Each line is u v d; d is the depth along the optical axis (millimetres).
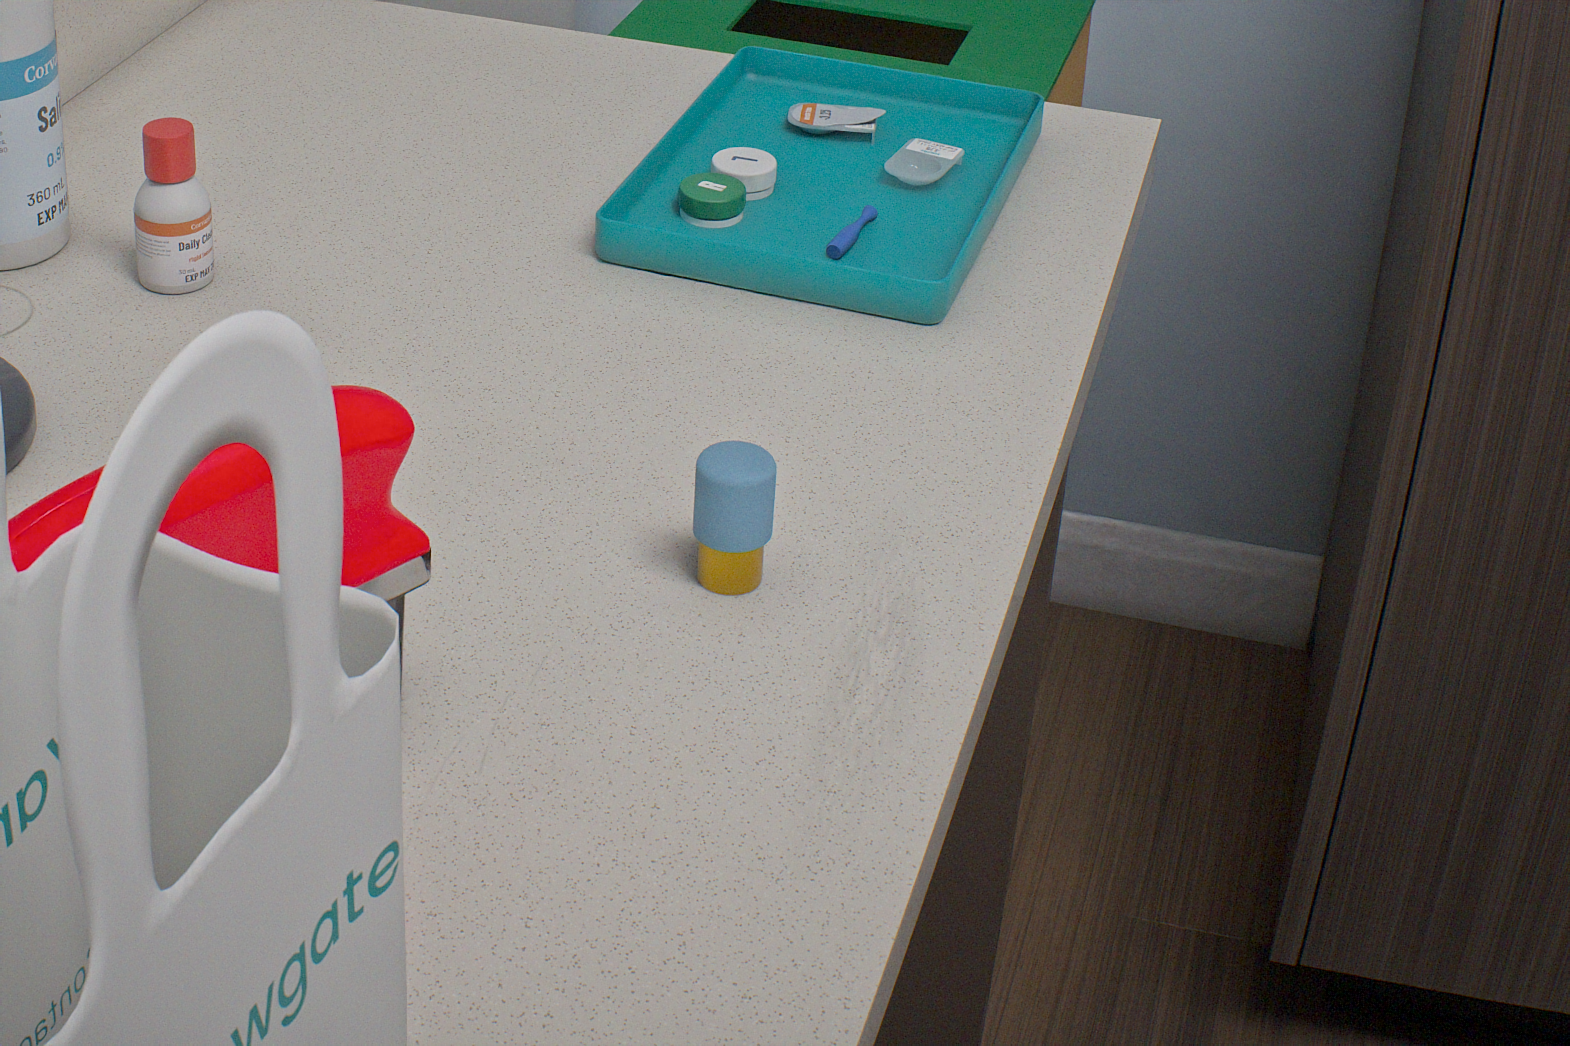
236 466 674
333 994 522
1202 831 1786
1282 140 1857
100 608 398
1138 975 1641
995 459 897
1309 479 1956
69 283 1020
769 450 903
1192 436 1981
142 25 1263
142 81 1226
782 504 868
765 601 811
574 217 1086
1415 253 1364
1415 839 1442
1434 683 1397
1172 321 1949
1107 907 1709
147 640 564
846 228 1051
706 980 642
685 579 824
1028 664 1318
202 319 993
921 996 1438
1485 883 1435
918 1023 1447
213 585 544
